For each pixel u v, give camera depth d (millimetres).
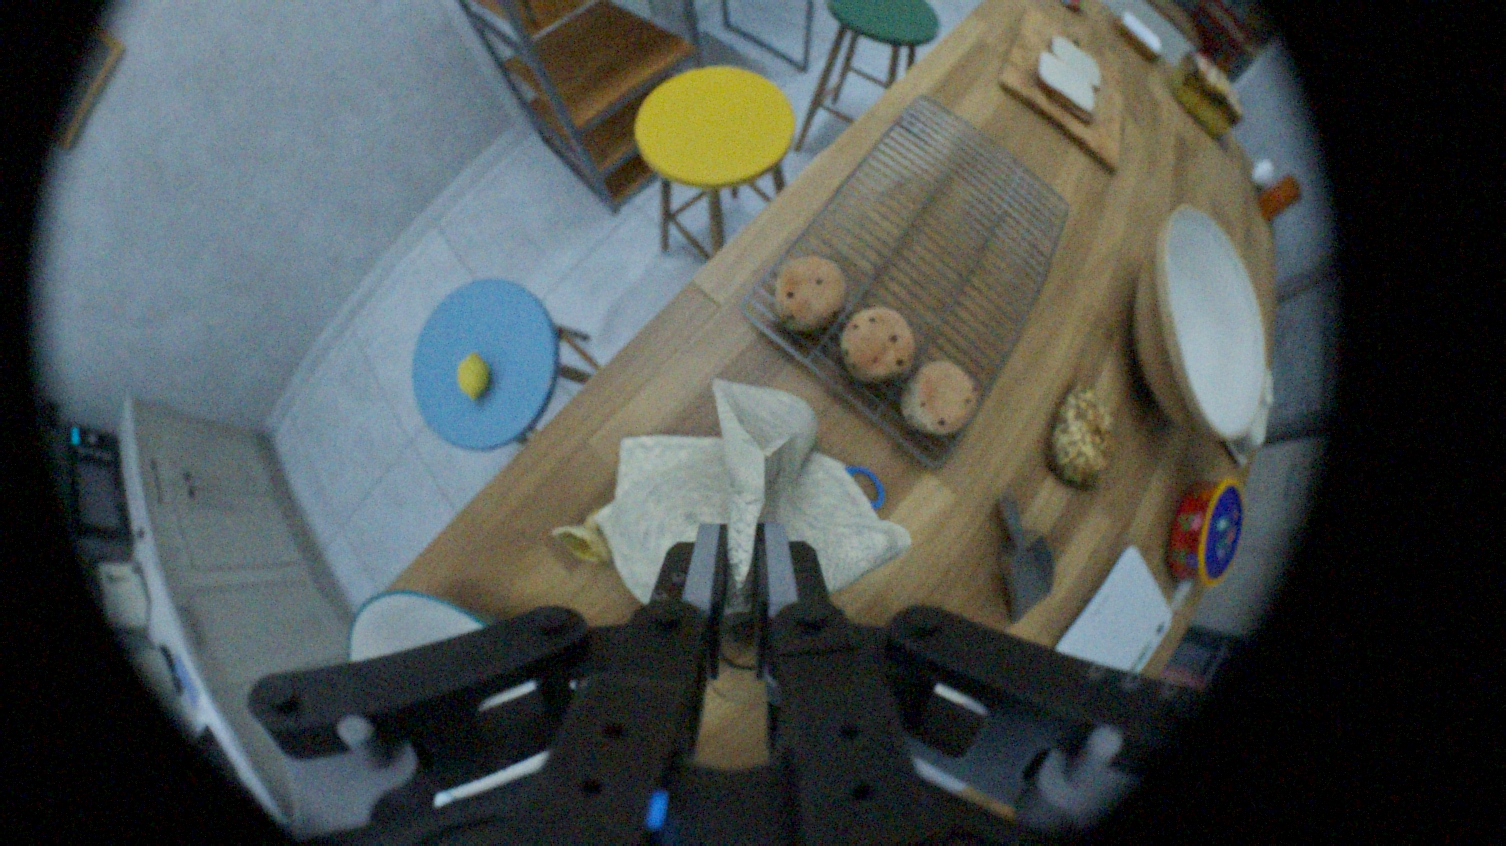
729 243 489
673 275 1479
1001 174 451
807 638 55
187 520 699
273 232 1072
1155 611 239
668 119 879
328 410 1506
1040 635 297
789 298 389
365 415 1474
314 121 980
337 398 1516
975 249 428
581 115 1143
